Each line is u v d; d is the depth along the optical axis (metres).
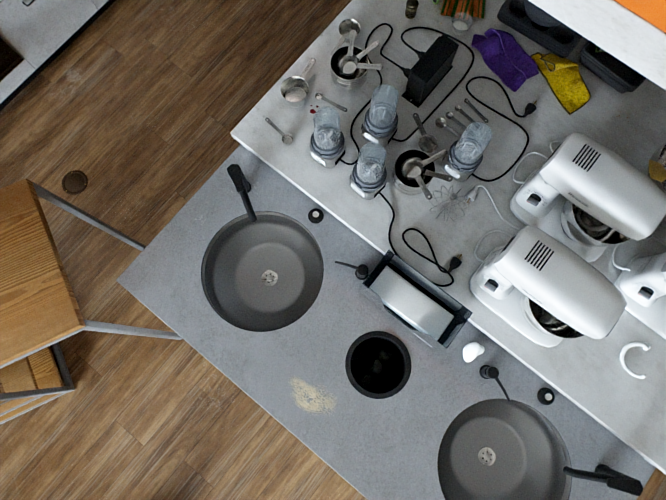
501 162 1.567
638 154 1.572
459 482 1.599
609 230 1.448
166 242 1.600
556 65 1.594
